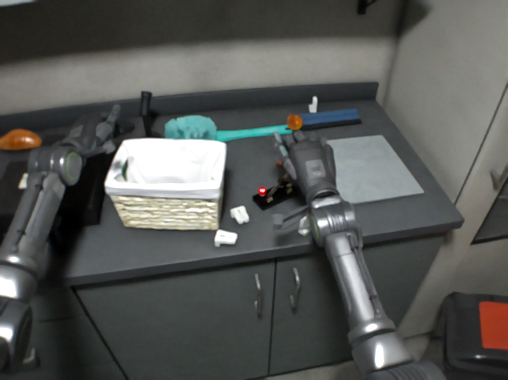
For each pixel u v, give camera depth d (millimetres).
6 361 464
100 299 900
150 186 786
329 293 1105
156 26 1042
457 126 1010
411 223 950
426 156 1177
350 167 1074
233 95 1234
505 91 827
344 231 700
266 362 1339
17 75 1031
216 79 1199
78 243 853
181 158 908
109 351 1083
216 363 1262
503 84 822
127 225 883
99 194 909
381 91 1362
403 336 1607
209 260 853
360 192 1006
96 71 1088
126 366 1155
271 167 1068
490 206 1094
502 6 776
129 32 1035
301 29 1144
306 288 1059
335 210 712
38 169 669
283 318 1146
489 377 1111
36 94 1086
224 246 872
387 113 1378
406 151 1155
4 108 1086
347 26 1166
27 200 622
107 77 1109
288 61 1209
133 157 892
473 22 877
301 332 1235
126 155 862
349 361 1574
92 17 980
